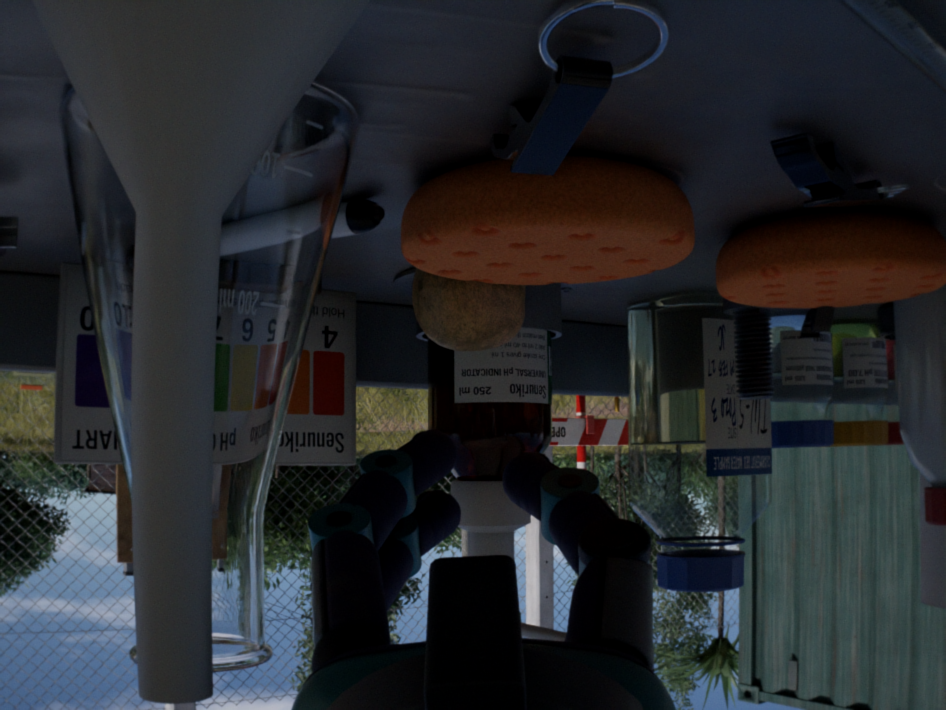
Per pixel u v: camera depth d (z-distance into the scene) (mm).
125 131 107
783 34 199
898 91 228
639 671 163
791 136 257
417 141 275
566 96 211
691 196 333
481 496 458
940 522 418
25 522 43507
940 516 418
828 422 589
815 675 5143
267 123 114
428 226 292
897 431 662
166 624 105
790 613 5363
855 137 265
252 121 111
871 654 4834
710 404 510
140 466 107
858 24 191
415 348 568
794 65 215
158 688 104
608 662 162
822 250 337
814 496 5262
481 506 457
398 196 333
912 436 425
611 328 656
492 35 203
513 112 242
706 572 516
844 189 271
